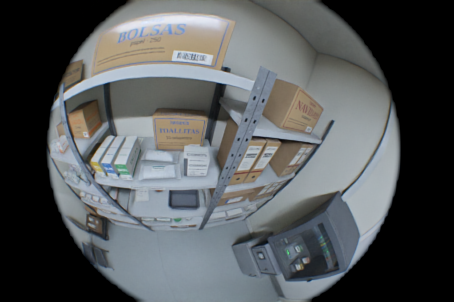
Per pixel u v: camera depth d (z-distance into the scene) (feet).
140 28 0.297
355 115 1.172
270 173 2.745
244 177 2.100
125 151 1.270
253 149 1.614
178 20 0.386
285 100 1.363
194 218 3.702
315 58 1.800
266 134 1.348
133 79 1.368
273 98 1.573
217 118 2.515
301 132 1.846
